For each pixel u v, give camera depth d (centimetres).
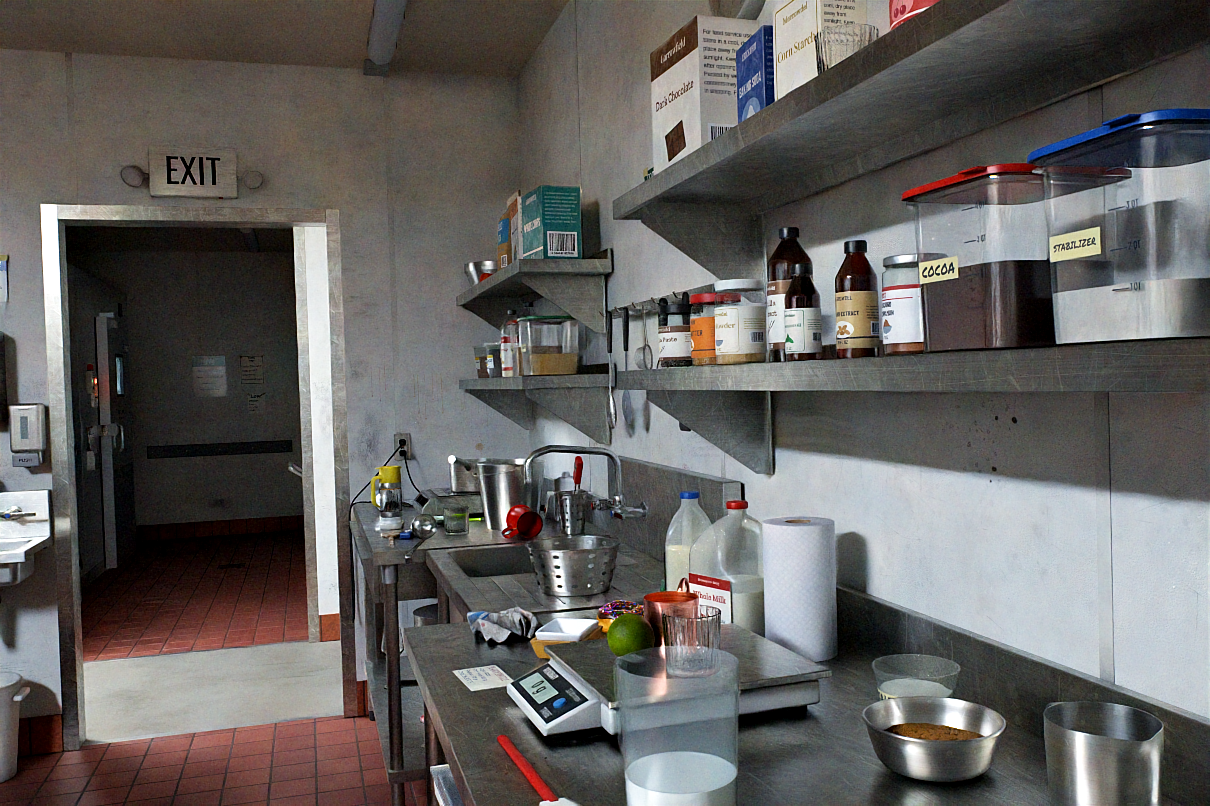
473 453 451.8
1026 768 125.1
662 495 270.2
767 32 170.0
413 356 443.9
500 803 119.5
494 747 137.9
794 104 136.4
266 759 390.9
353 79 435.4
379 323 439.6
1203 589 113.8
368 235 437.9
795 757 131.0
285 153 427.9
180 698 472.1
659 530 273.6
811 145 168.7
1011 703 140.7
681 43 199.7
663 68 208.5
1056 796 100.9
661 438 286.7
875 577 180.1
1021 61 125.8
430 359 446.0
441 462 447.8
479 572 304.4
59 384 404.5
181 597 704.3
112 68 408.8
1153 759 96.9
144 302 977.3
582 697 143.1
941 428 159.8
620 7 308.6
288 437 1016.1
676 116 203.2
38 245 402.0
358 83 436.0
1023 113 137.0
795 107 136.2
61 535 405.3
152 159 408.7
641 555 283.6
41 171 402.0
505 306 441.1
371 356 438.8
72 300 742.5
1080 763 97.9
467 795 125.1
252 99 423.9
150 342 979.2
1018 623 143.9
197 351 991.2
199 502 993.3
